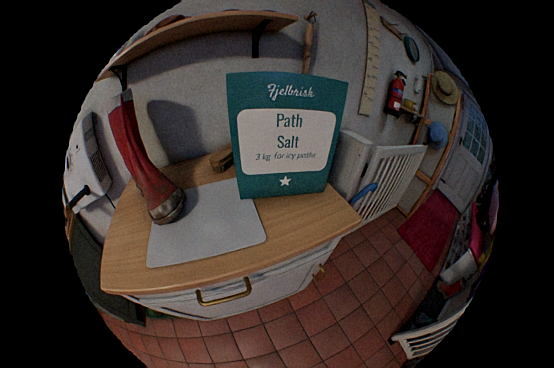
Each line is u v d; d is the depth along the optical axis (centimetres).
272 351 52.5
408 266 86.6
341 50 38.5
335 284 84.7
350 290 80.5
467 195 106.3
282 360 47.9
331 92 19.5
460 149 105.4
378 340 48.9
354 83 51.3
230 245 23.4
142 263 18.3
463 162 105.6
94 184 22.4
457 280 45.4
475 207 66.8
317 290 82.3
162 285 16.5
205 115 40.3
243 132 22.0
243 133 22.1
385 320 59.1
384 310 65.1
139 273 16.6
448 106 49.4
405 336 35.6
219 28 20.1
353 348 49.2
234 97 18.0
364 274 88.1
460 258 49.5
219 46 26.9
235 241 24.0
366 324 60.5
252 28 24.2
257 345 55.0
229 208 29.5
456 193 130.8
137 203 29.3
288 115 21.4
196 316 44.7
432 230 109.8
